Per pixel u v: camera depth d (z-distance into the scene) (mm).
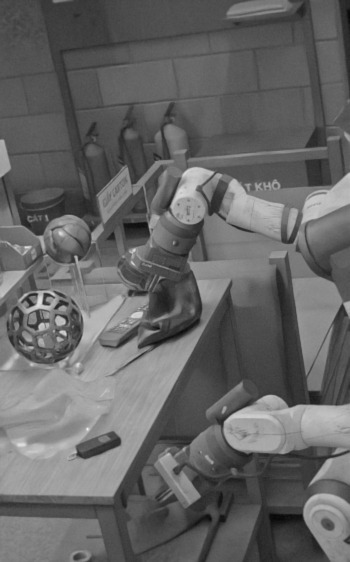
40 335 2316
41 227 5507
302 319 3226
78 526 2768
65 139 5504
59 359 2254
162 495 1908
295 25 4933
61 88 5357
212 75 5145
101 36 5190
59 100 5420
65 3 5168
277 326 2604
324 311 3250
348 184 1759
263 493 2726
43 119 5489
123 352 2253
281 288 2584
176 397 2116
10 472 1895
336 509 2058
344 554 2091
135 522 2663
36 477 1865
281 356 2635
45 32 5288
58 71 5322
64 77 5327
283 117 5136
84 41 5225
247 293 2585
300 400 2705
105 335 2292
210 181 2153
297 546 2920
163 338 2246
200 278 2606
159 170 3505
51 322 2173
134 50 5199
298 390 2694
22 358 2304
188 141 5324
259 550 2785
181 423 2821
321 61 4971
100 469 1852
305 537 2950
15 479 1871
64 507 1818
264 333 2626
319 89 5000
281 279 2574
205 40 5081
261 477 2714
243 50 5054
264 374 2682
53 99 5427
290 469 2984
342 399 3277
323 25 4898
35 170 5632
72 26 5209
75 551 2644
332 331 3197
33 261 2402
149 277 2280
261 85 5099
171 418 2824
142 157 5261
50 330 2172
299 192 3483
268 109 5140
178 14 5039
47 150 5560
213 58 5108
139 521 2666
